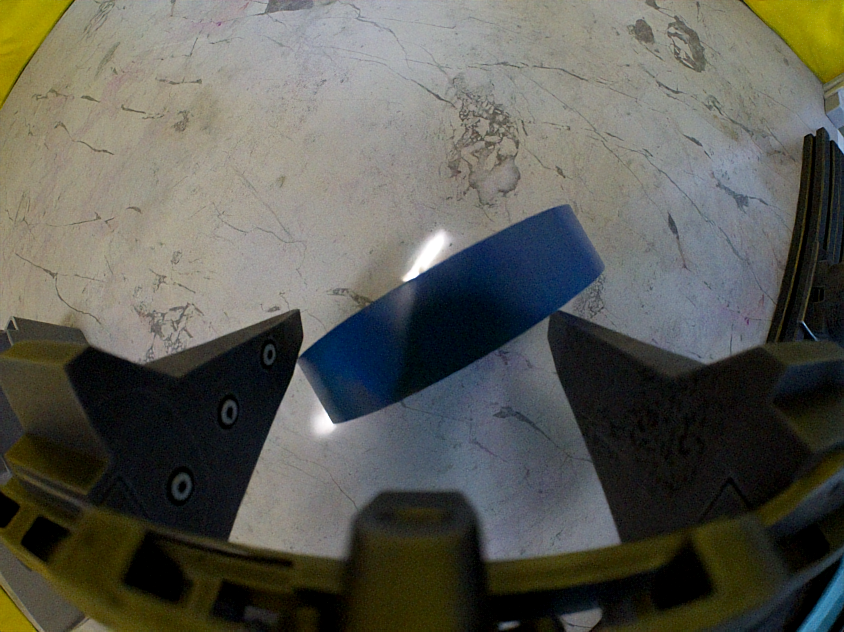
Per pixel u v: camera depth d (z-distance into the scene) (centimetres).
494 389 20.2
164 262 20.4
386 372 9.0
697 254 20.3
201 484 6.4
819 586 48.8
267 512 20.1
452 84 20.6
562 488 20.0
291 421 20.2
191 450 6.2
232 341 8.1
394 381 9.0
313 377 11.0
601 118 20.5
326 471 20.1
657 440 6.1
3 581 19.8
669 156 20.4
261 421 8.9
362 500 20.1
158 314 20.3
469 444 20.1
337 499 20.1
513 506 20.0
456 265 8.5
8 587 19.8
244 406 8.2
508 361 20.2
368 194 20.4
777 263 20.2
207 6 20.9
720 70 20.6
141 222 20.5
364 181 20.4
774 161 20.4
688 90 20.5
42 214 20.6
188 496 6.0
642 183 20.4
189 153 20.6
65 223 20.6
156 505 5.1
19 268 20.5
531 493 20.0
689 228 20.3
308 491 20.1
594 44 20.6
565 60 20.6
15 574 13.7
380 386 9.1
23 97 21.0
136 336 20.3
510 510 20.0
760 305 20.2
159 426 5.4
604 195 20.4
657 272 20.3
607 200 20.4
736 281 20.2
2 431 16.8
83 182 20.6
